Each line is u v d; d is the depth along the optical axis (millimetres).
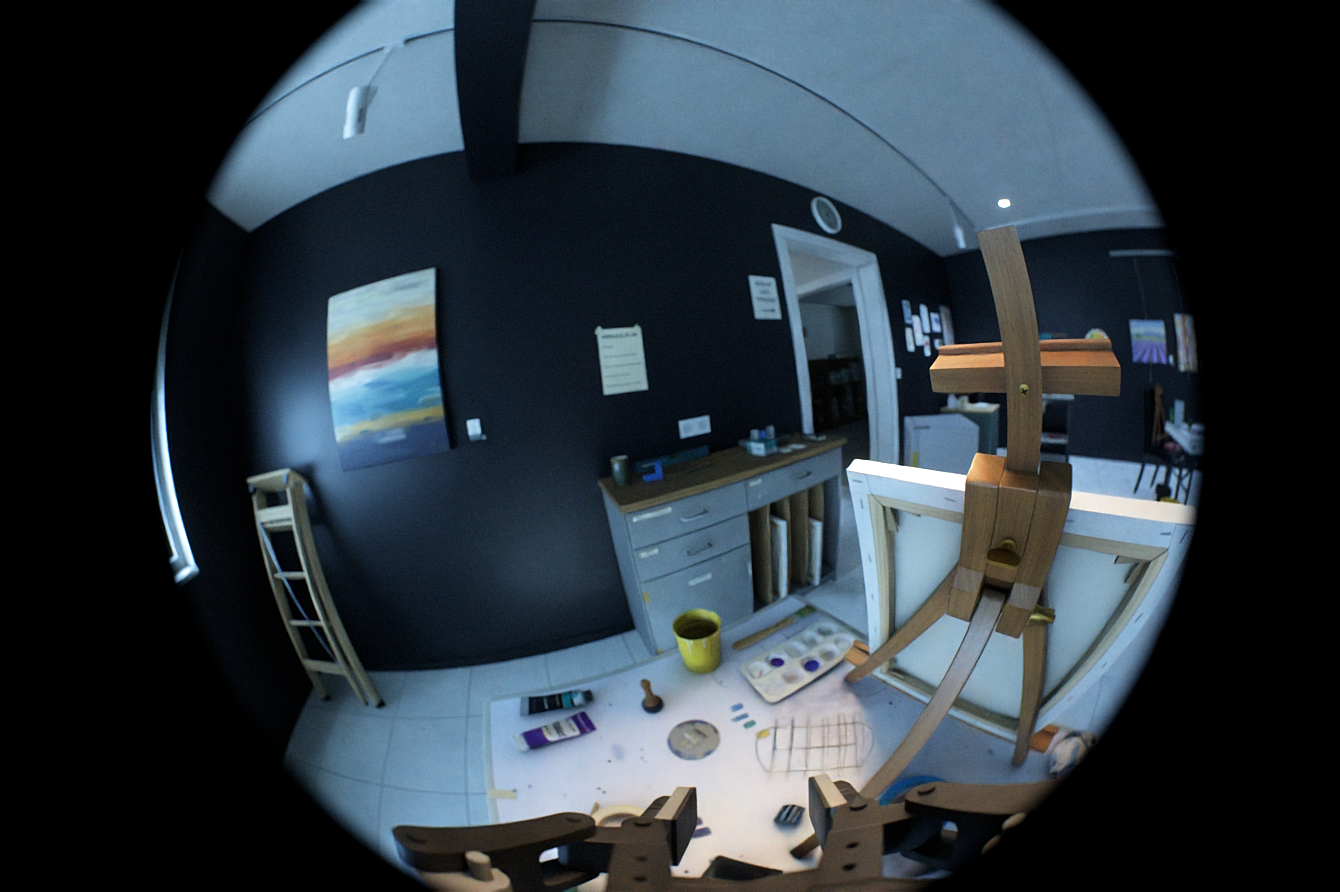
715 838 161
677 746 335
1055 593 100
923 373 2746
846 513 2520
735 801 221
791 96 996
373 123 512
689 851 142
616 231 1407
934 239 2638
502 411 1258
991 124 660
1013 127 563
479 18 250
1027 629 104
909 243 2673
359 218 824
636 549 1122
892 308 2436
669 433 1587
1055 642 91
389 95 428
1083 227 993
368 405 953
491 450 1245
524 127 1028
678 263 1554
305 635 671
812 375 6515
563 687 470
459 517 1186
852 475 247
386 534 1022
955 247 2742
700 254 1603
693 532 1209
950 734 198
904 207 2053
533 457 1325
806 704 377
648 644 1293
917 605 248
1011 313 87
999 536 115
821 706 363
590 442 1429
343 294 835
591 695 434
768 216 1790
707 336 1646
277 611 533
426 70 422
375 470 1003
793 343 1893
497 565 1261
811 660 469
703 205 1594
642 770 290
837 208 2099
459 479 1186
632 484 1302
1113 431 1235
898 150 1252
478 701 939
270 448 680
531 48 554
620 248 1424
